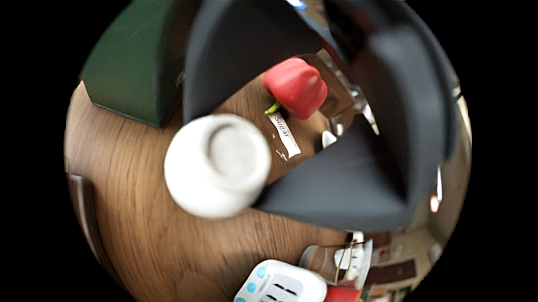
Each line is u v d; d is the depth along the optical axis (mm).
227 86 51
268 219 90
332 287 74
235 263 56
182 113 75
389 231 878
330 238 139
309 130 213
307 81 102
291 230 100
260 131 125
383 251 1181
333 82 2203
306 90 107
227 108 107
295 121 188
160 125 58
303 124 205
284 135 139
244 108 122
